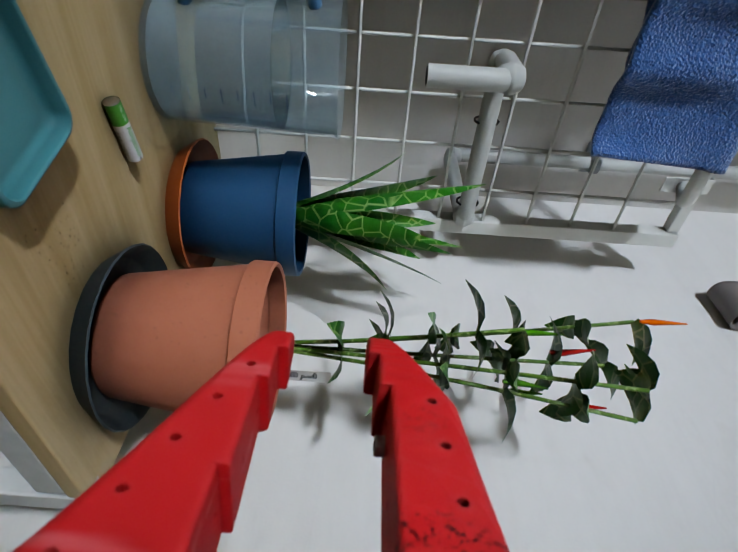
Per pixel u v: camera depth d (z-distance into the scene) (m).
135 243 0.338
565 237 0.553
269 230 0.388
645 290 0.574
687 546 0.356
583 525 0.364
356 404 0.434
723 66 0.374
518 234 0.553
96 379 0.286
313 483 0.378
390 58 0.595
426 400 0.083
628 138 0.418
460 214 0.516
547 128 0.644
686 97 0.395
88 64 0.267
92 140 0.276
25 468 0.274
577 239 0.554
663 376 0.476
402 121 0.647
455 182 0.578
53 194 0.245
